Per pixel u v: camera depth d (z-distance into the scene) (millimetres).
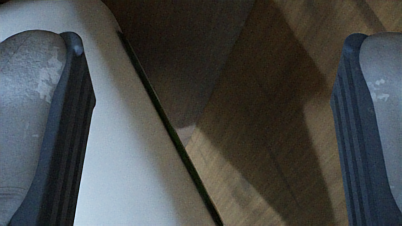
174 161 158
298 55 228
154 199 148
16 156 77
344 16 198
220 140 314
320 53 216
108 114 155
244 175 303
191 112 317
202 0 224
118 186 146
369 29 189
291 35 228
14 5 163
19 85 83
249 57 261
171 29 231
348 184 87
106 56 164
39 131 80
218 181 334
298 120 243
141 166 151
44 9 164
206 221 153
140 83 169
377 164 77
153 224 144
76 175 89
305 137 243
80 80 89
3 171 76
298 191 261
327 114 224
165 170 154
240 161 302
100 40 166
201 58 266
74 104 86
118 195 145
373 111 81
